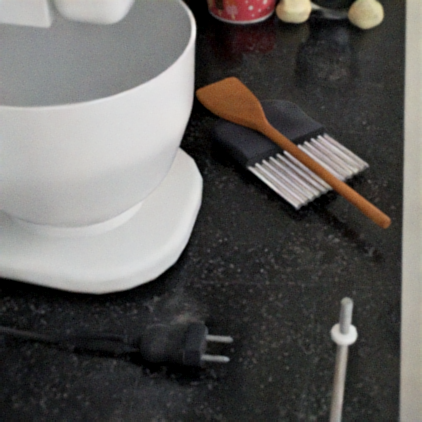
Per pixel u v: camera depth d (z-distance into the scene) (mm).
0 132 660
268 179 861
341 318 503
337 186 829
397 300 756
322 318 742
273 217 835
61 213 719
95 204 718
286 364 708
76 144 666
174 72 685
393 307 750
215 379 698
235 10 1082
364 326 736
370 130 931
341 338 507
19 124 652
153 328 712
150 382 696
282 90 987
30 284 775
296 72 1013
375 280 774
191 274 782
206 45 1058
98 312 750
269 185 856
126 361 712
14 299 762
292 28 1084
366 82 997
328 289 766
